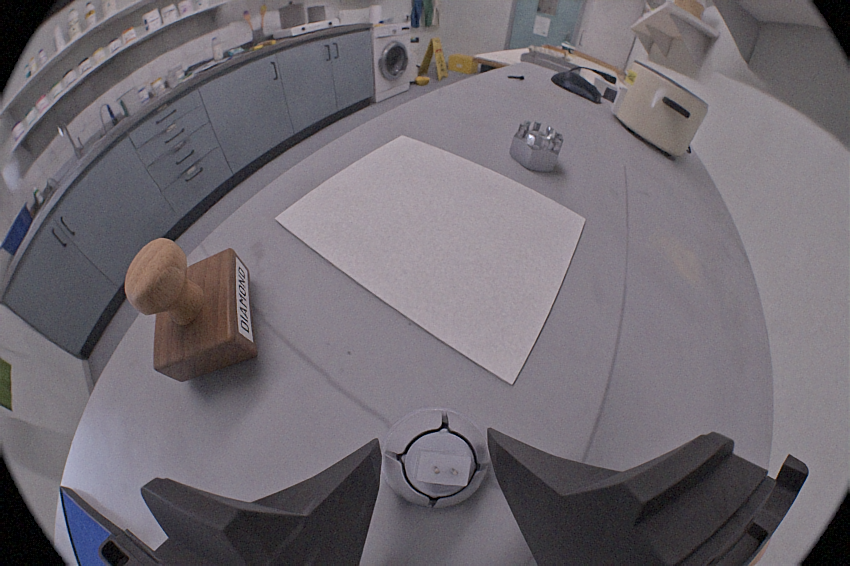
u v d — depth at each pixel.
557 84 0.459
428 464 0.070
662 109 0.272
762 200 0.184
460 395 0.118
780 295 0.131
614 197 0.220
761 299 0.166
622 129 0.357
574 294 0.153
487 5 2.556
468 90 0.354
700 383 0.117
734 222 0.257
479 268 0.157
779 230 0.144
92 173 0.504
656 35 0.639
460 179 0.205
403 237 0.167
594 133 0.313
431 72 3.298
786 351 0.099
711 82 0.327
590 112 0.377
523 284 0.153
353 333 0.132
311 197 0.186
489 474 0.097
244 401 0.105
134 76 0.616
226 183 1.491
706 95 0.363
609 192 0.224
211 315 0.098
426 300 0.143
